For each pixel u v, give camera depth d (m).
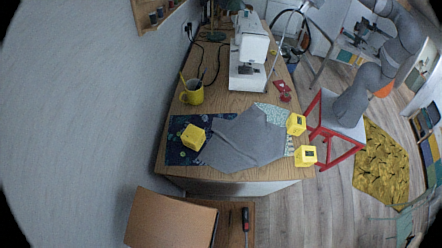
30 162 0.076
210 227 0.271
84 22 0.167
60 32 0.117
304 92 1.834
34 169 0.082
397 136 1.459
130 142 0.414
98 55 0.240
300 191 1.139
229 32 1.129
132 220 0.257
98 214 0.220
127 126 0.397
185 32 0.860
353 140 0.762
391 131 1.518
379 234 0.674
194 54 0.920
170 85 0.758
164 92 0.684
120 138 0.360
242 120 0.645
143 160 0.497
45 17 0.068
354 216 0.917
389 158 1.235
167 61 0.675
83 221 0.164
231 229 0.471
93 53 0.223
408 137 1.438
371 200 0.974
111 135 0.319
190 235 0.256
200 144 0.548
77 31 0.158
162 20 0.419
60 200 0.123
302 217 0.999
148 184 0.523
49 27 0.087
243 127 0.623
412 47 0.192
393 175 1.075
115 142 0.336
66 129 0.171
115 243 0.240
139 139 0.472
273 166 0.536
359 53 1.245
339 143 1.413
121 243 0.266
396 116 1.730
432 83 0.778
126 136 0.392
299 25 2.524
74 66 0.177
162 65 0.623
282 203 1.086
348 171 1.216
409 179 0.957
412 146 1.312
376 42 1.516
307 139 0.603
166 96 0.715
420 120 1.392
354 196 1.046
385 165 1.185
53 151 0.134
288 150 0.573
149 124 0.549
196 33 1.223
